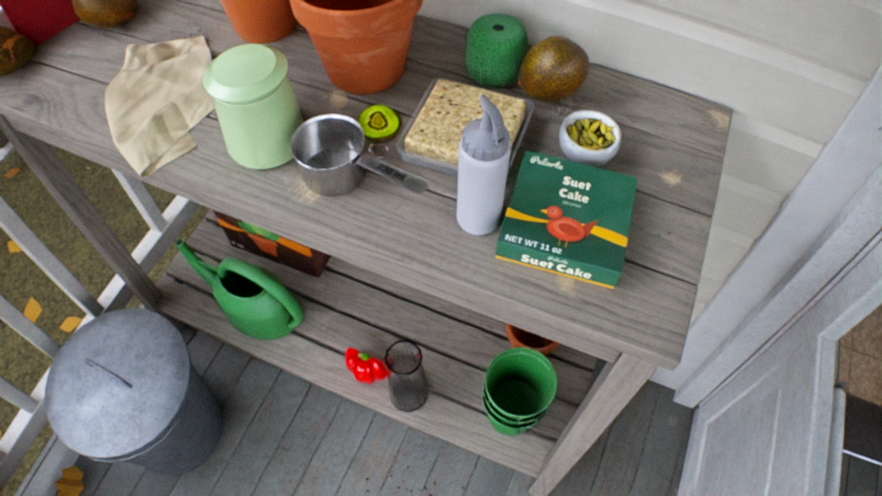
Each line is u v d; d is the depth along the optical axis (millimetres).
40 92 752
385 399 1244
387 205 651
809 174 769
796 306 949
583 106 735
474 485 1305
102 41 807
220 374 1432
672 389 1425
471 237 630
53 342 1169
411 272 629
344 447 1346
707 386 1284
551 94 692
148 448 1033
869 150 694
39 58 792
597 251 585
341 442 1352
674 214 650
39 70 777
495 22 709
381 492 1294
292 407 1393
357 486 1300
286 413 1385
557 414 1230
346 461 1329
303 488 1294
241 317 1227
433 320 1341
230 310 1227
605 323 579
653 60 745
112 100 713
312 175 625
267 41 793
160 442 1079
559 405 1241
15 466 1141
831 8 586
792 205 824
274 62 604
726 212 904
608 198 619
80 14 768
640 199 660
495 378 1144
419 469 1323
